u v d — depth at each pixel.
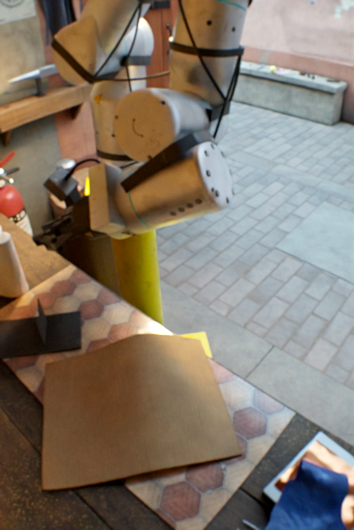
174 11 1.960
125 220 0.570
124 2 0.599
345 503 0.427
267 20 3.919
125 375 0.564
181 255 2.246
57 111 1.515
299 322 1.838
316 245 2.295
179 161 0.512
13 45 1.343
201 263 2.188
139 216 0.558
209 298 1.977
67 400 0.569
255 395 0.584
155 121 0.497
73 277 0.801
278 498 0.442
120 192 0.558
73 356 0.646
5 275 0.723
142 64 0.792
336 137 3.625
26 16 1.322
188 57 0.544
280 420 0.549
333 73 3.763
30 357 0.643
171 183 0.515
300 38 3.798
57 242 0.626
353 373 1.599
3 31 1.285
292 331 1.797
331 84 3.620
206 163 0.502
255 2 3.885
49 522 0.436
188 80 0.578
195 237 2.382
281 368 1.638
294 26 3.765
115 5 0.604
